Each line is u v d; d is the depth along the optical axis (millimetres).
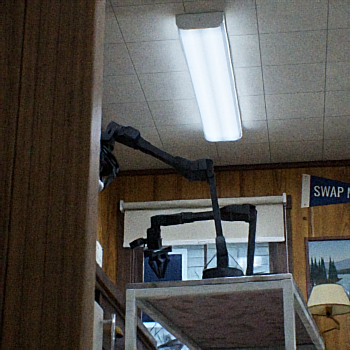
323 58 4332
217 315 2873
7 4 1200
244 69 4435
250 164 5543
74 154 1094
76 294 1027
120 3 3893
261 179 5523
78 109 1115
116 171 2964
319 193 5437
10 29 1184
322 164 5478
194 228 5422
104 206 5465
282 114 4901
